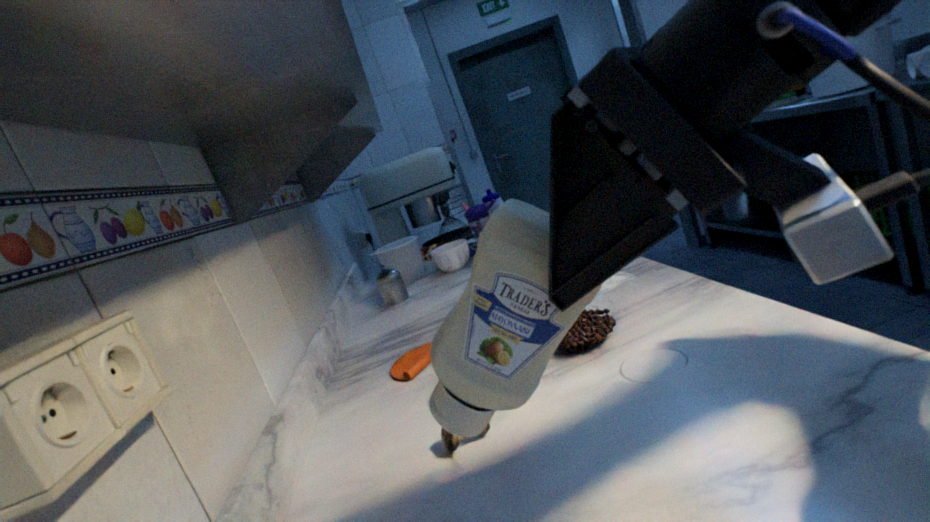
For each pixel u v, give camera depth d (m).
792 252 0.186
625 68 0.181
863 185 2.506
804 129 2.692
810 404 0.451
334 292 1.450
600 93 0.188
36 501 0.291
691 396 0.523
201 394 0.562
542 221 0.266
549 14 4.783
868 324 1.963
